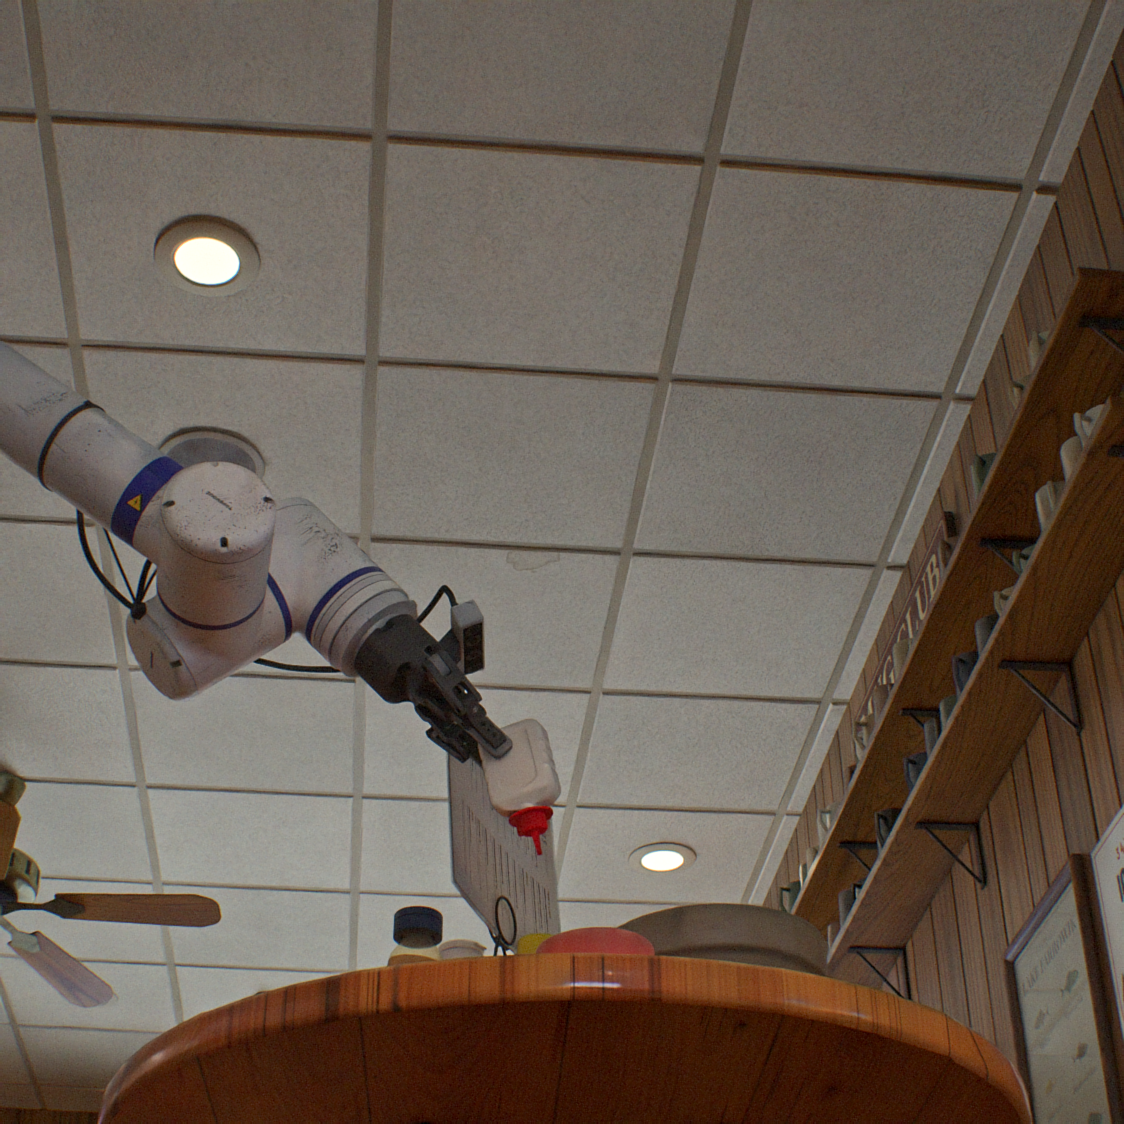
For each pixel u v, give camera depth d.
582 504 4.334
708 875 5.830
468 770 1.957
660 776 5.336
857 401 4.056
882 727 4.075
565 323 3.854
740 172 3.530
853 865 4.595
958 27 3.258
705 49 3.297
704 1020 1.526
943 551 3.754
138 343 3.893
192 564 1.642
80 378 3.976
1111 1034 3.077
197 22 3.232
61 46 3.267
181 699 1.770
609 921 6.084
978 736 3.586
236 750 5.198
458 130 3.441
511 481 4.265
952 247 3.689
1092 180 3.385
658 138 3.462
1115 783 3.138
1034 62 3.320
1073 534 3.075
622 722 5.099
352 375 3.974
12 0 3.184
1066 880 3.299
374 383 4.003
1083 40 3.286
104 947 6.222
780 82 3.357
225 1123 1.714
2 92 3.346
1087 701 3.291
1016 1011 3.514
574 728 5.121
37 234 3.630
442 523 4.386
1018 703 3.493
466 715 1.735
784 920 1.937
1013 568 3.514
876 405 4.067
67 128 3.419
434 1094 1.655
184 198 3.564
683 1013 1.514
